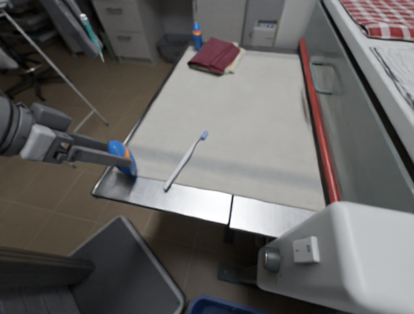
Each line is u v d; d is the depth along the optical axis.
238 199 0.362
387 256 0.131
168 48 2.154
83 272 0.749
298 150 0.432
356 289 0.122
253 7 2.027
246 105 0.534
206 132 0.456
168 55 2.238
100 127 1.654
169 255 1.026
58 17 0.226
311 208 0.347
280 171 0.396
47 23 2.637
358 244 0.136
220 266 0.966
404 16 0.420
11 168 1.396
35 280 0.570
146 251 0.845
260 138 0.456
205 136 0.449
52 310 0.615
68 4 0.235
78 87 2.046
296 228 0.228
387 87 0.268
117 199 0.366
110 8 1.840
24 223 1.144
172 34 2.322
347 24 0.415
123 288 0.761
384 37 0.356
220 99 0.554
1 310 0.485
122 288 0.761
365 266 0.127
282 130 0.472
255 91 0.576
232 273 0.946
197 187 0.377
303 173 0.394
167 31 2.432
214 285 0.941
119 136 1.584
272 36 1.677
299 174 0.392
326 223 0.163
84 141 0.315
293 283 0.209
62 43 2.764
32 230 1.118
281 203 0.353
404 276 0.124
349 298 0.125
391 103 0.256
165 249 1.045
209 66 0.623
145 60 2.287
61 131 0.241
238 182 0.382
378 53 0.315
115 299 0.740
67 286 0.759
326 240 0.159
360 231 0.141
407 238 0.138
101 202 1.221
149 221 1.142
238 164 0.409
